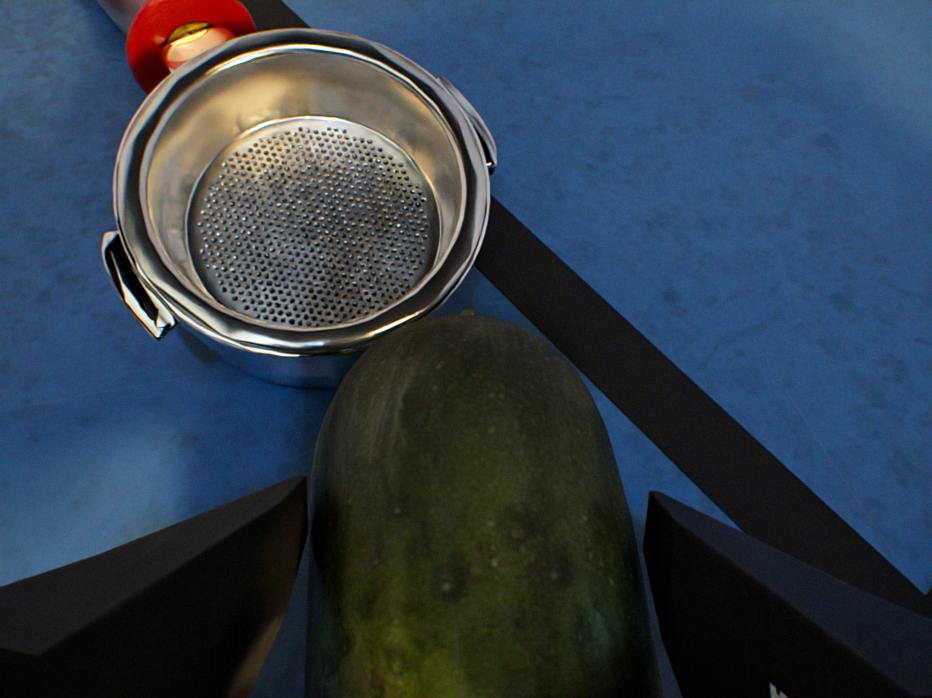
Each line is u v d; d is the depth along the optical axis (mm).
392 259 152
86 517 142
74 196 179
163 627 69
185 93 136
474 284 169
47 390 155
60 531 141
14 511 143
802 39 209
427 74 144
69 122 191
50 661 54
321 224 153
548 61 204
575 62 204
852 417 154
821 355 161
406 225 155
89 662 59
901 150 190
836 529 143
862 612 66
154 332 129
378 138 160
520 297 167
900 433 153
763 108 196
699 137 191
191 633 74
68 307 164
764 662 72
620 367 159
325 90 154
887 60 206
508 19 212
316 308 147
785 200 182
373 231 154
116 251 132
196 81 137
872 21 213
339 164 157
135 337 161
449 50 205
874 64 205
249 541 86
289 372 136
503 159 187
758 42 208
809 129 193
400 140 159
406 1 215
